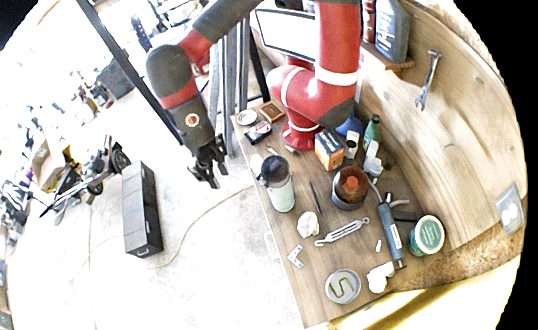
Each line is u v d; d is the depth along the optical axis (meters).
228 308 1.499
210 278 1.637
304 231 0.719
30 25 2.370
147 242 1.629
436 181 0.514
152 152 2.458
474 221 0.347
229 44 1.141
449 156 0.415
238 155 2.076
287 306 1.403
